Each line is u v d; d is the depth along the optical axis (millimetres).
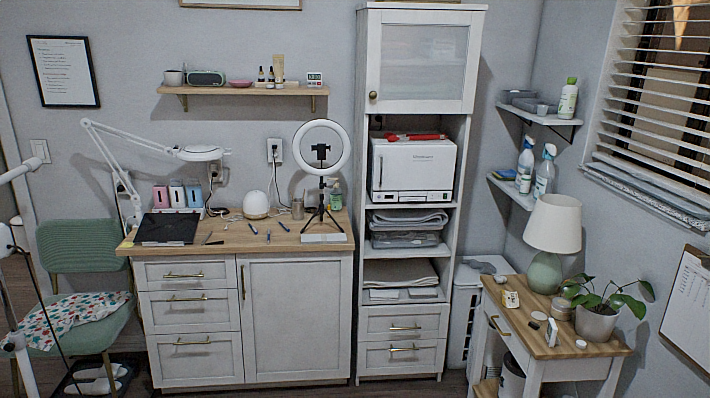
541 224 1687
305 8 2037
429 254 2115
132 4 1970
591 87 1772
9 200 3630
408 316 2211
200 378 2190
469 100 1848
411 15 1712
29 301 3004
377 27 1716
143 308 2025
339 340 2192
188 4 1975
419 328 2179
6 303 1617
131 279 2321
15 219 3519
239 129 2202
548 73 2081
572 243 1666
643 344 1520
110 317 2104
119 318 2107
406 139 1954
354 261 2316
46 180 2207
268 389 2316
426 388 2344
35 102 2077
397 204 2005
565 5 1942
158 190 2152
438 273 2337
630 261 1573
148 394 2273
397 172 1941
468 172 2392
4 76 2028
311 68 2131
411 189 1976
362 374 2303
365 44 1778
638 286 1537
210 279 2010
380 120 2140
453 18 1729
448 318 2227
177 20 2008
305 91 2000
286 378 2237
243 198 2330
